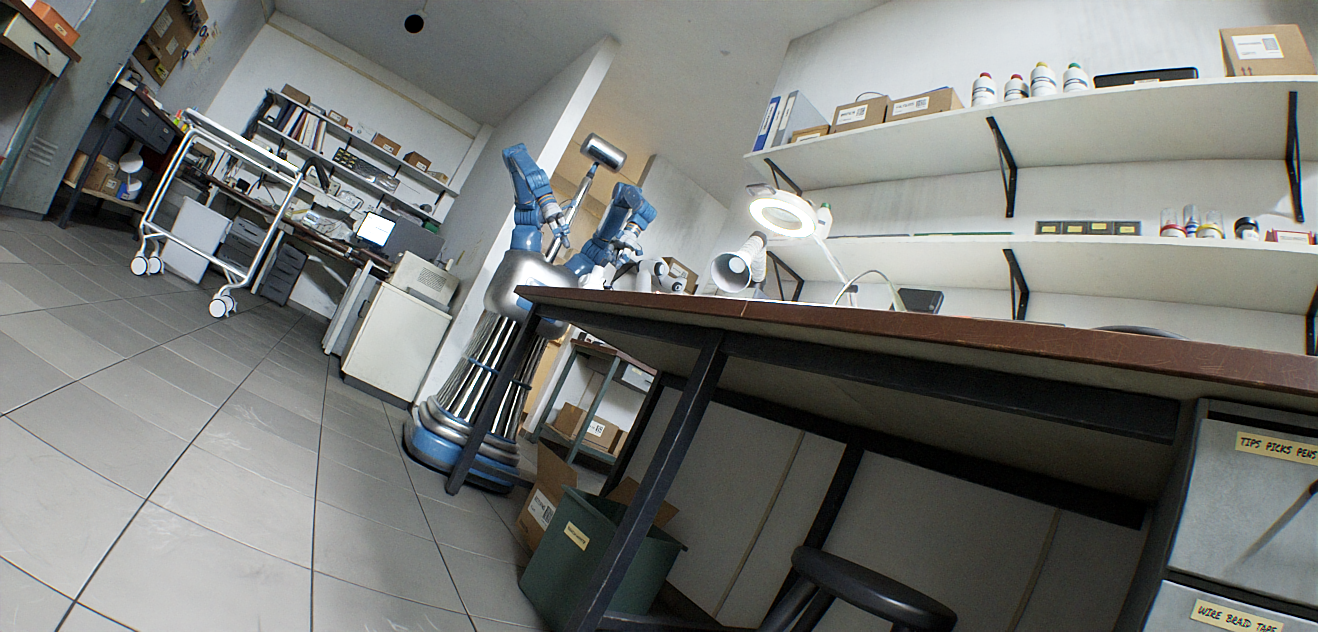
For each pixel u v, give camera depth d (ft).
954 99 3.647
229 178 13.962
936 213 4.237
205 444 3.437
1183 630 0.474
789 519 4.332
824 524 3.777
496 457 6.518
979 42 4.210
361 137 15.378
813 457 4.439
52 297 3.814
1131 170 2.372
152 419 3.211
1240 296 1.271
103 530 1.777
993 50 4.004
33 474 1.685
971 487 2.981
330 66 15.676
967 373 1.659
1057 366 1.232
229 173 14.682
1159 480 1.313
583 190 7.619
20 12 2.945
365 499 4.290
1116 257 2.079
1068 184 2.956
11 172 4.208
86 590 1.363
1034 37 3.497
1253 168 1.215
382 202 16.936
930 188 4.394
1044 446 1.935
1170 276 1.764
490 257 9.569
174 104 11.505
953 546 2.891
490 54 13.026
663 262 12.366
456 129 17.718
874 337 1.973
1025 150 3.233
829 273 4.997
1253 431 0.477
